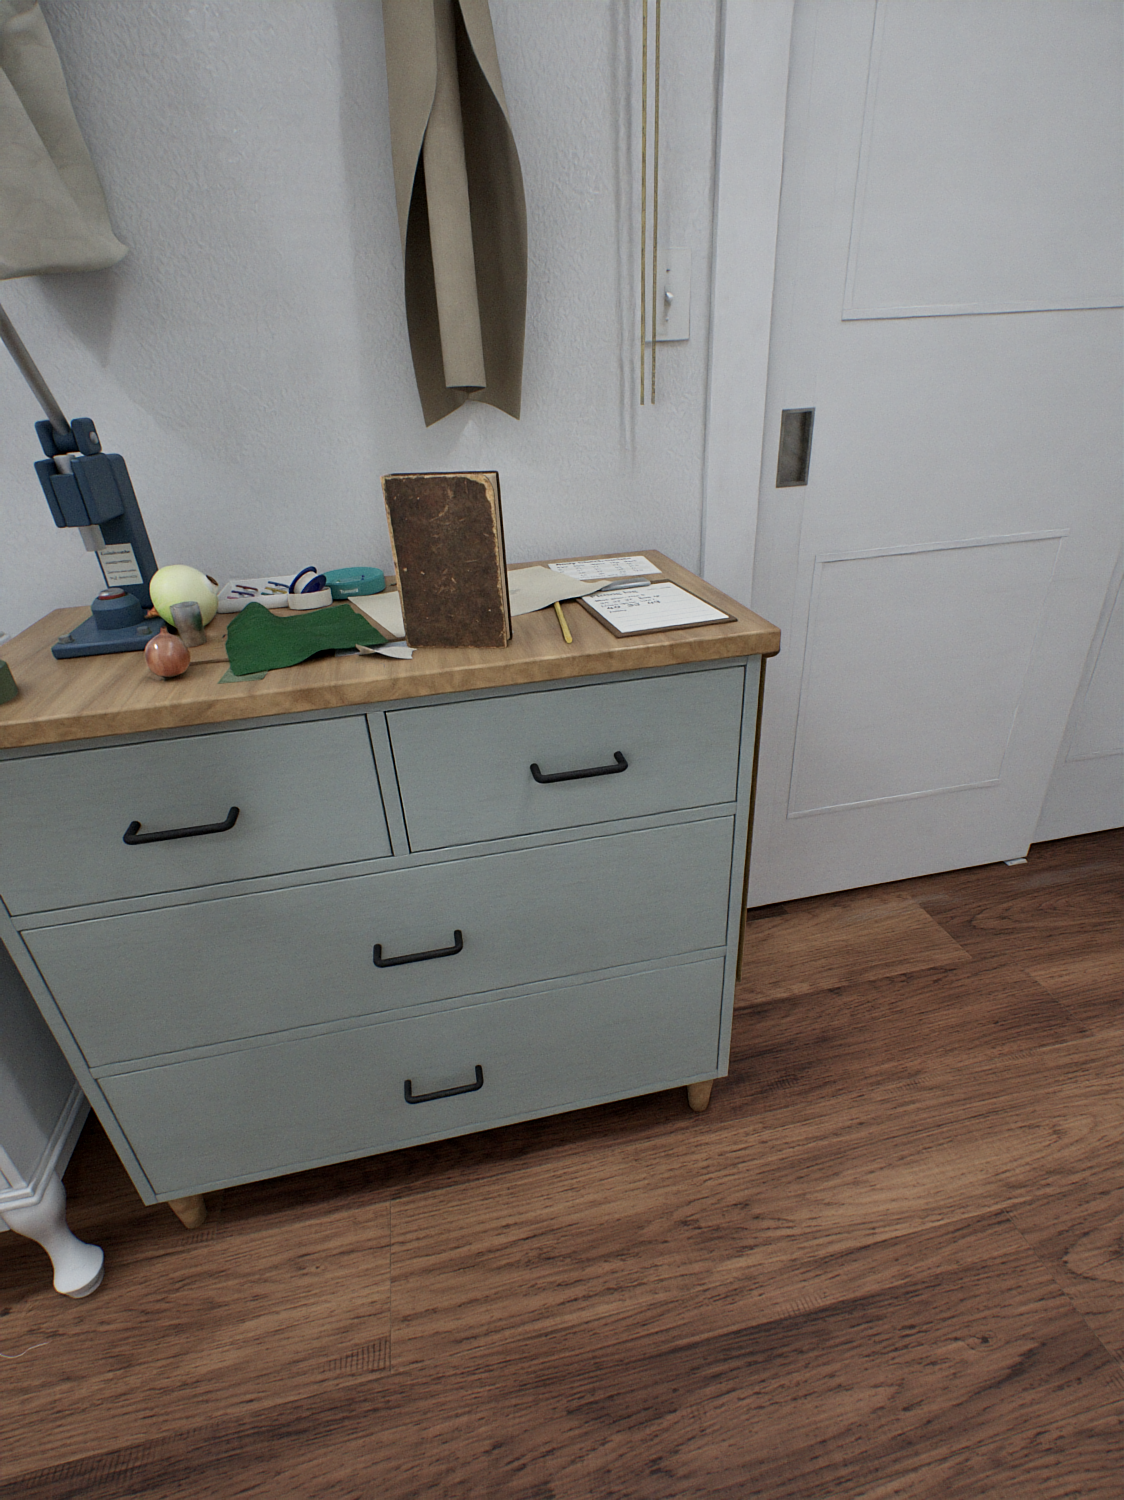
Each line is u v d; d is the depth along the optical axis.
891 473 1.263
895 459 1.253
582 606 0.911
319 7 0.840
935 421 1.238
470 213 0.933
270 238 0.925
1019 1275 0.989
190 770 0.758
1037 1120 1.185
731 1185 1.116
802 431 1.215
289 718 0.755
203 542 1.067
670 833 0.926
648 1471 0.832
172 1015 0.893
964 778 1.619
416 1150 1.193
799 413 1.200
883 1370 0.904
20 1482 0.851
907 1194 1.091
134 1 0.808
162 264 0.915
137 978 0.859
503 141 0.882
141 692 0.730
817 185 1.045
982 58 1.017
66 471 0.807
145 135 0.858
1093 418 1.295
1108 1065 1.268
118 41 0.819
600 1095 1.132
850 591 1.350
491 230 0.943
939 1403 0.873
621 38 0.908
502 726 0.809
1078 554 1.417
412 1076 1.025
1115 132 1.094
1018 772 1.645
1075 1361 0.902
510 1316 0.976
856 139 1.029
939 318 1.163
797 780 1.524
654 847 0.931
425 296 0.975
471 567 0.754
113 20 0.811
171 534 1.053
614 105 0.937
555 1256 1.039
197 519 1.052
